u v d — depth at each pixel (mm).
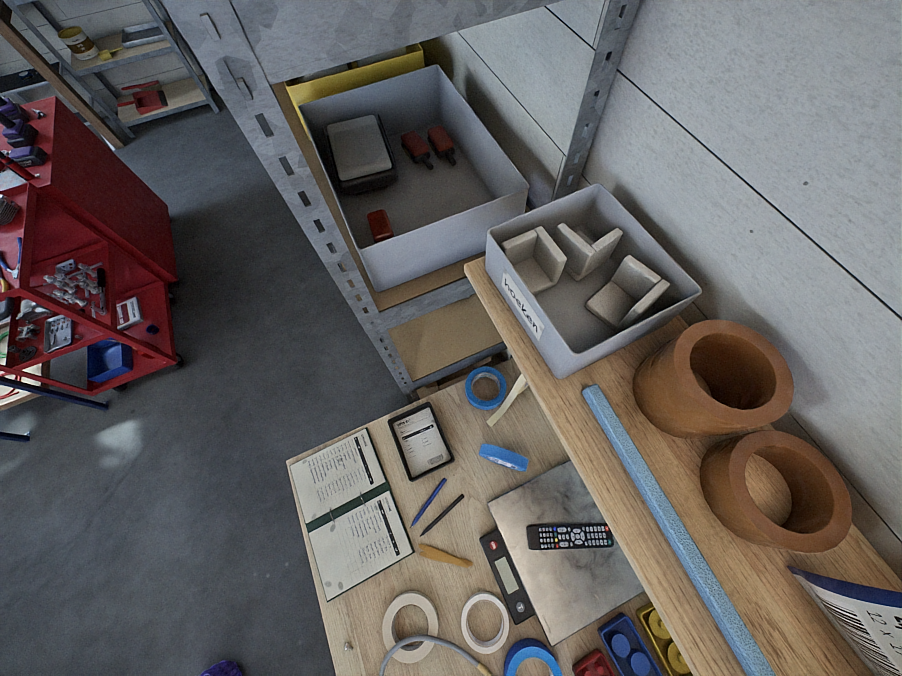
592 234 522
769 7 266
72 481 1805
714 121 334
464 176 746
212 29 235
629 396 425
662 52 353
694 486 381
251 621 1536
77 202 1635
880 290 271
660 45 352
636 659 742
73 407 1971
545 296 483
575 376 437
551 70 511
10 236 1390
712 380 418
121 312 2036
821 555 352
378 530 866
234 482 1779
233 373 2027
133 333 2004
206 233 2478
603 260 491
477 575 830
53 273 1754
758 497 375
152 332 1976
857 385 311
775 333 360
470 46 698
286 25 254
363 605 812
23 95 2759
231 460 1824
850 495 355
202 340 2123
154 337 1989
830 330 313
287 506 1725
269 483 1771
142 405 1963
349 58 286
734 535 361
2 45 2518
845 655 319
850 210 269
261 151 314
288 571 1610
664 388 359
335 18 262
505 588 795
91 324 1495
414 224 695
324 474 924
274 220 2509
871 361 294
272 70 272
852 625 294
